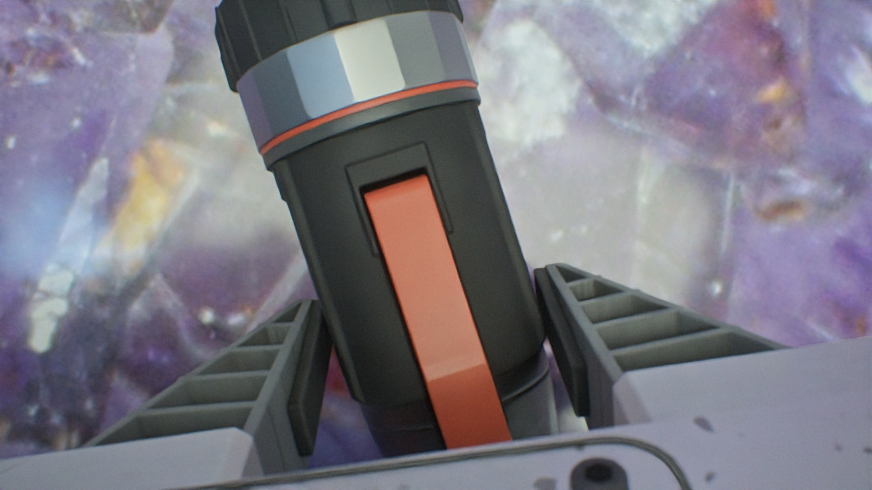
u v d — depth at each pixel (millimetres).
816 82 145
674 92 143
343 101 101
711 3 143
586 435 58
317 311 122
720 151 144
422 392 106
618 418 76
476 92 114
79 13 134
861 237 147
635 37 142
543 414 114
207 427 90
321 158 105
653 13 143
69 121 135
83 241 135
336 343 112
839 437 54
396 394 107
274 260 138
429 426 108
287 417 97
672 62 143
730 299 145
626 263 143
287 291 138
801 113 145
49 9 134
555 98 141
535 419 112
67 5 134
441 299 102
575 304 105
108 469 73
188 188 137
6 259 134
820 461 52
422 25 105
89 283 136
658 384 73
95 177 135
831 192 146
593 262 143
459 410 102
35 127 134
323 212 107
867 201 147
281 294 138
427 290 102
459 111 110
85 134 135
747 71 144
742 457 53
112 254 136
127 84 135
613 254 143
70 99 135
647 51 143
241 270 138
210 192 137
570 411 143
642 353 88
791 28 145
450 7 113
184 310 137
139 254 136
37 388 135
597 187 143
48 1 134
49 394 136
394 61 102
